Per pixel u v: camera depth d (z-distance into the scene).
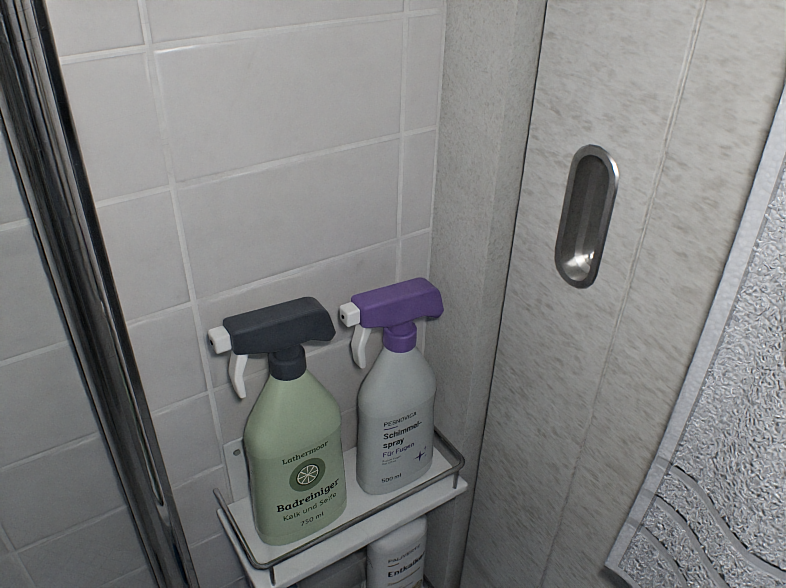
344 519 0.662
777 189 0.269
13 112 0.344
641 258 0.431
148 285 0.500
